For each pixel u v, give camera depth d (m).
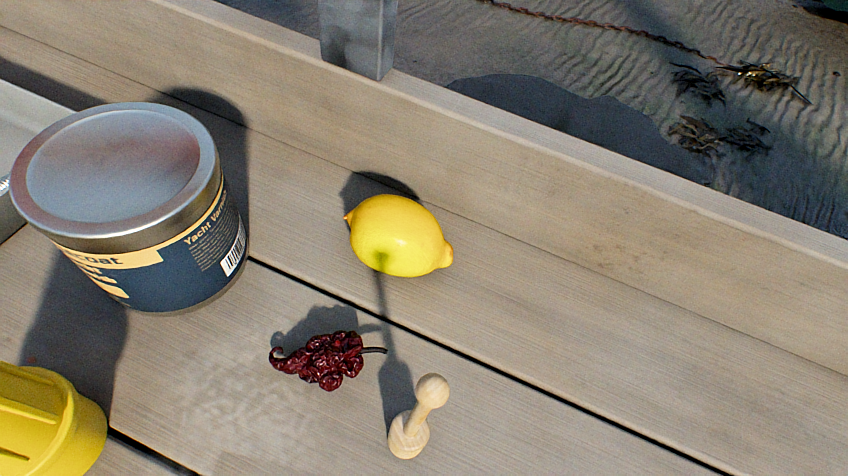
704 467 0.263
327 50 0.272
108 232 0.198
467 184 0.309
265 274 0.296
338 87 0.288
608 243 0.298
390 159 0.321
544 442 0.259
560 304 0.310
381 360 0.274
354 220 0.277
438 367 0.276
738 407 0.285
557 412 0.270
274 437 0.244
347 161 0.343
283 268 0.301
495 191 0.303
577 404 0.277
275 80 0.307
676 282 0.301
